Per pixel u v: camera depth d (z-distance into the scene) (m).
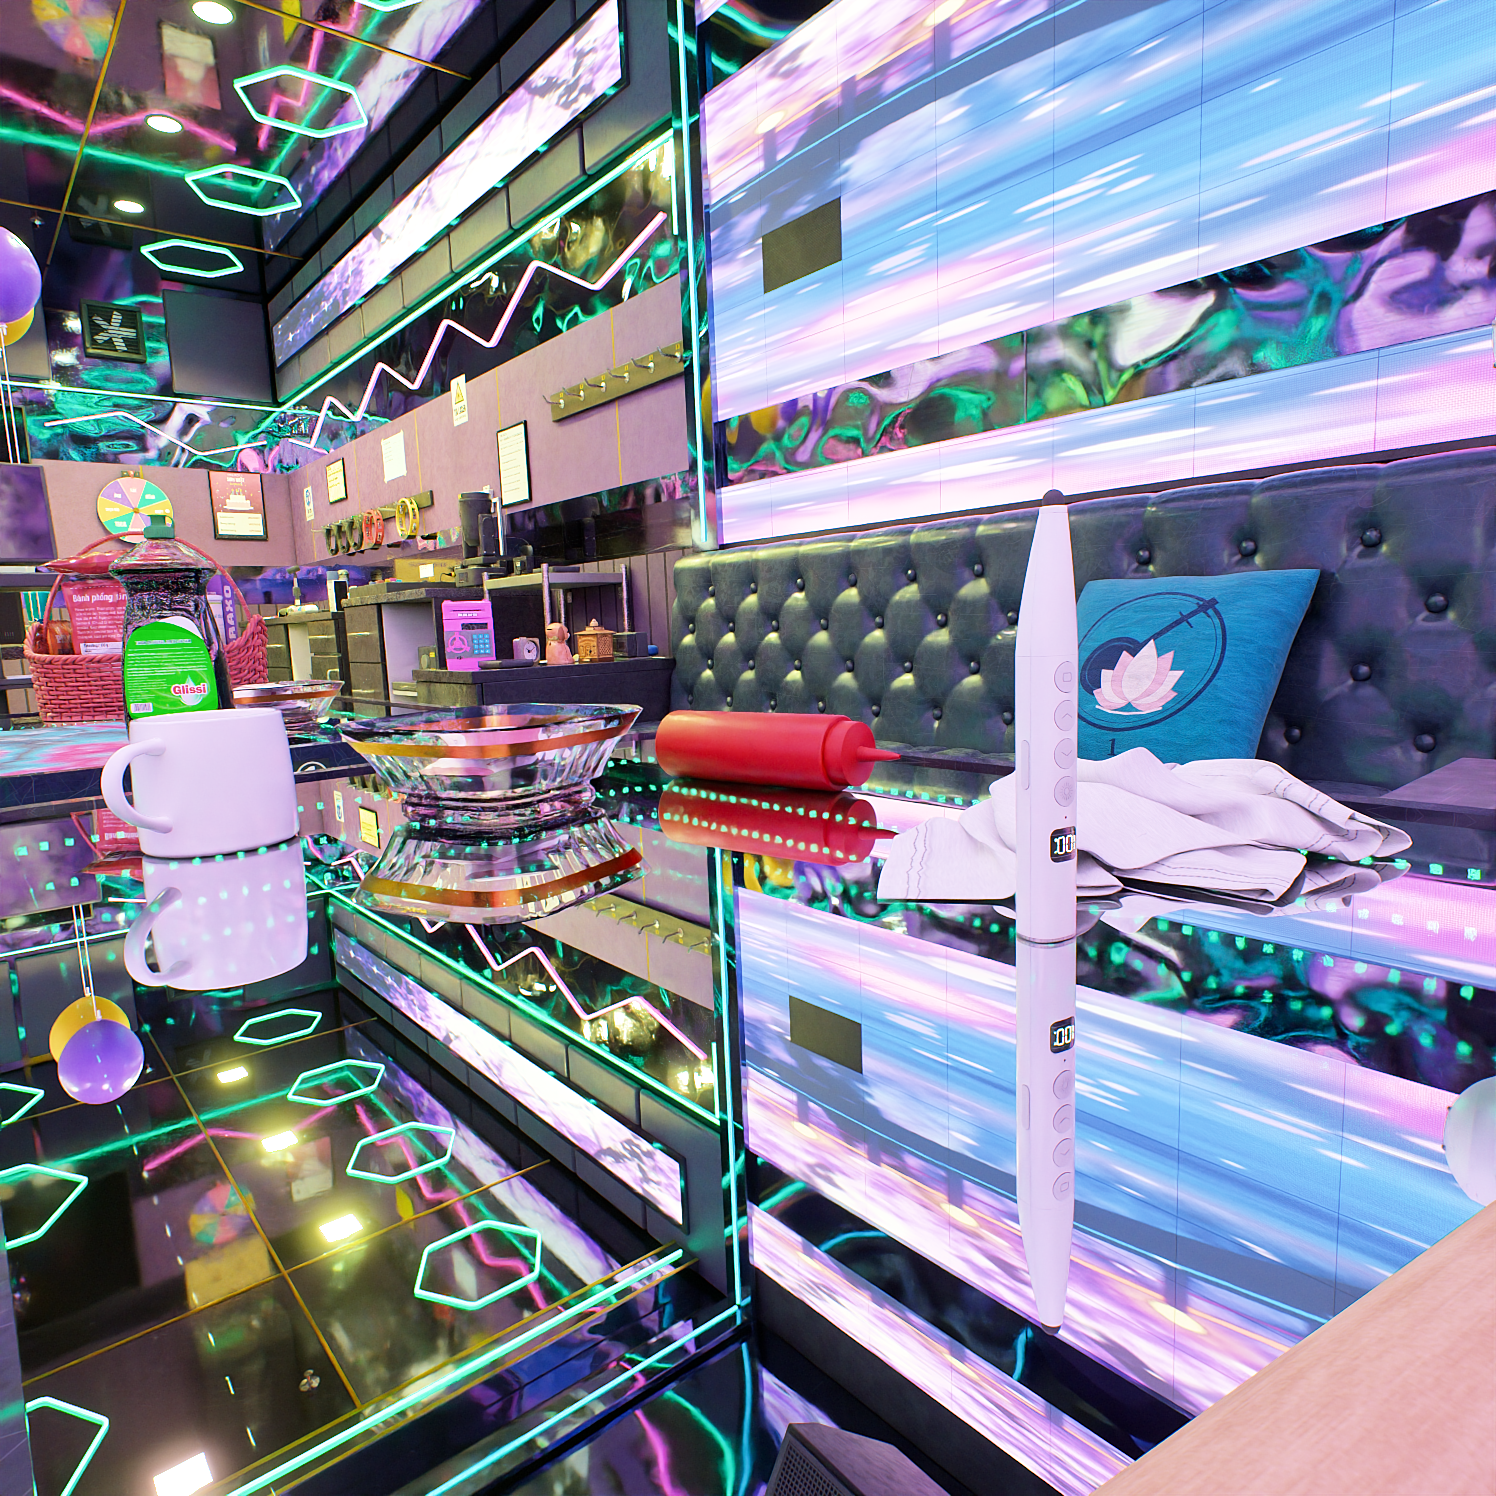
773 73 2.695
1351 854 0.454
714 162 2.924
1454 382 1.601
